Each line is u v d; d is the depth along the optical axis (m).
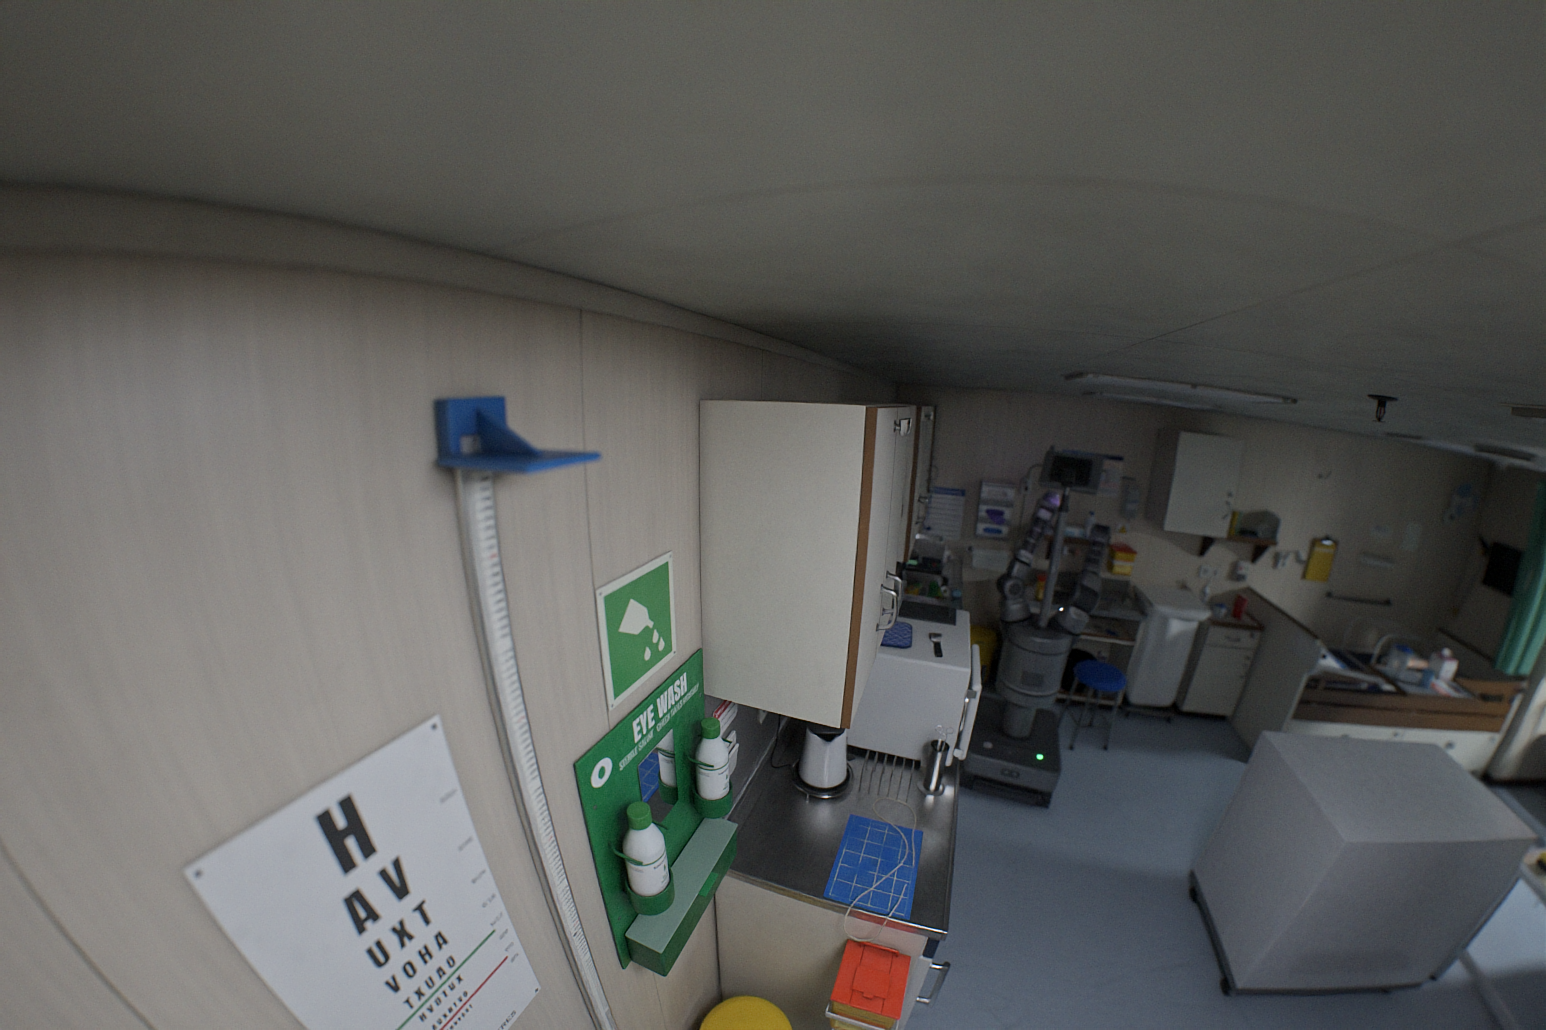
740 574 0.910
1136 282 0.407
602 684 0.683
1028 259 0.397
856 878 1.114
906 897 1.052
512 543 0.506
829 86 0.178
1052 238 0.335
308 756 0.301
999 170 0.240
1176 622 2.818
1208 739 2.704
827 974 1.118
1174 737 2.775
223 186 0.181
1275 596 2.852
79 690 0.154
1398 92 0.084
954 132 0.207
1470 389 0.428
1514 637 1.489
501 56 0.144
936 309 0.682
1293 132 0.132
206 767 0.226
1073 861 1.969
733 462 0.862
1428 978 0.862
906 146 0.227
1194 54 0.114
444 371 0.400
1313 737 1.379
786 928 1.119
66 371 0.141
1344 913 0.934
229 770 0.241
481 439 0.419
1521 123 0.058
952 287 0.539
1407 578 2.378
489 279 0.420
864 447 0.775
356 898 0.323
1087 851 2.014
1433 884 0.790
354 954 0.311
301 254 0.258
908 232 0.366
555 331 0.523
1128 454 3.094
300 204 0.232
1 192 0.083
